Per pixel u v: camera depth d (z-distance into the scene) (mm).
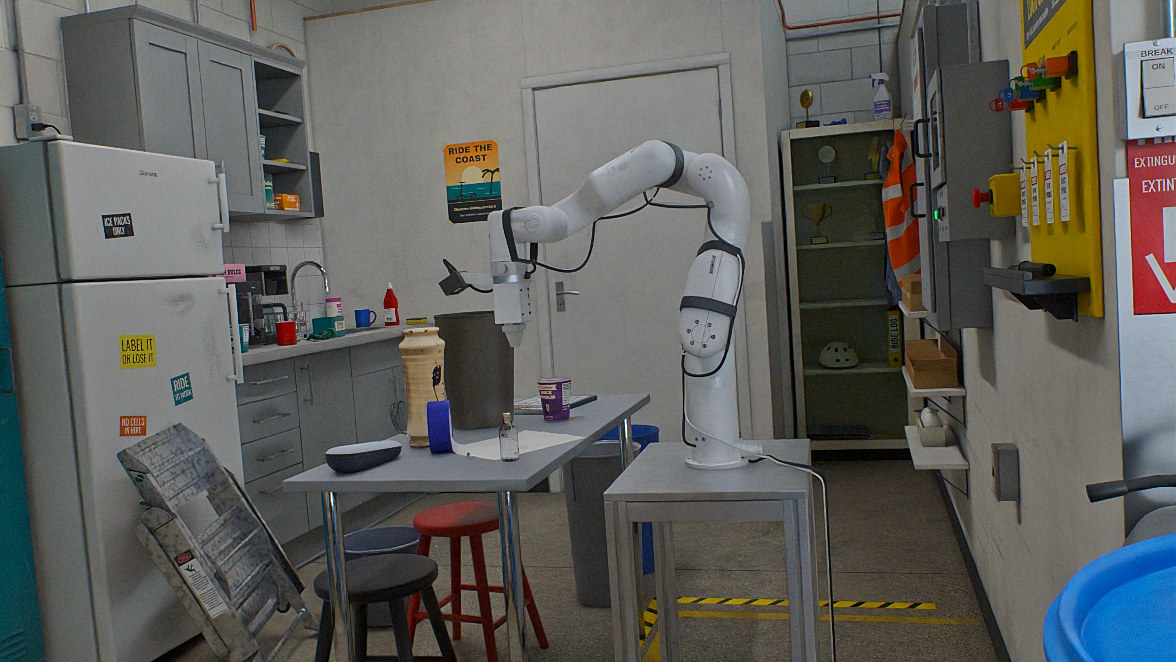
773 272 4564
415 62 4970
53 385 2730
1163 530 1091
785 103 5956
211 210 3275
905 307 3401
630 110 4691
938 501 4250
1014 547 2214
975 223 1988
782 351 4764
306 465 3907
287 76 4475
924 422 3425
